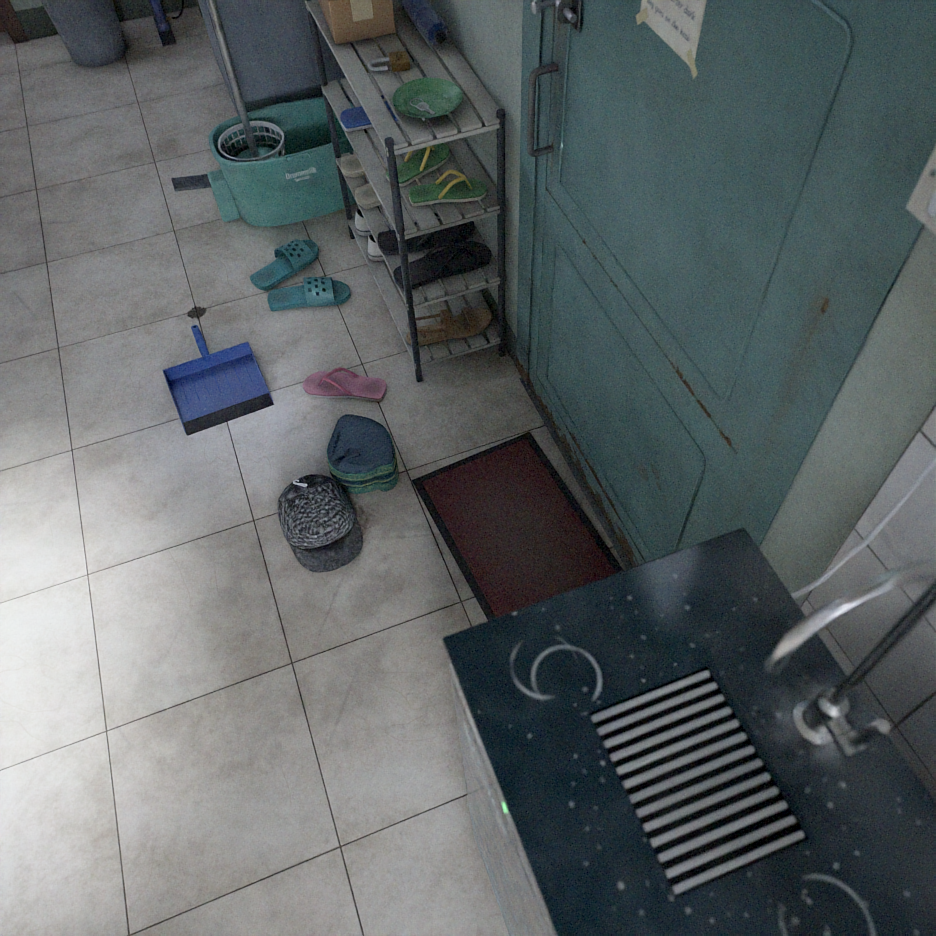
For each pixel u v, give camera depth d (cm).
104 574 197.3
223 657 183.9
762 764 77.1
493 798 88.4
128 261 262.3
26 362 238.4
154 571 197.2
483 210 191.2
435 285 208.5
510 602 187.8
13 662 185.3
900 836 73.2
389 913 153.7
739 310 116.4
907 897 70.5
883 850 72.6
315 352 236.7
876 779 76.0
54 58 334.0
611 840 73.7
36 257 264.8
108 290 254.8
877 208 85.3
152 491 210.7
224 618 189.4
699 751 77.9
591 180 148.7
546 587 189.7
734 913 70.2
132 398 229.1
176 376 231.8
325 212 271.2
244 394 227.9
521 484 206.5
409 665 181.1
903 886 71.0
